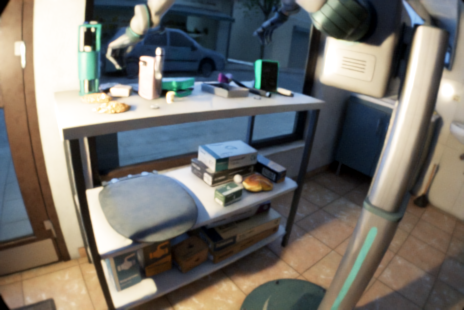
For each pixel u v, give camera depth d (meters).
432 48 0.448
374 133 2.152
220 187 1.164
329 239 1.648
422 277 1.313
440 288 1.214
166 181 1.184
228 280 1.274
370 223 0.625
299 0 0.459
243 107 0.892
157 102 0.833
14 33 0.719
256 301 1.117
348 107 2.310
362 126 2.233
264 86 1.184
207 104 0.871
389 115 2.013
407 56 0.523
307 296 1.038
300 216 1.868
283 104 1.020
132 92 0.912
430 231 1.765
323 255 1.503
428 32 0.443
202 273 1.156
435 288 1.219
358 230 0.658
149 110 0.736
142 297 0.980
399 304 1.139
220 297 1.169
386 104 2.008
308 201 2.070
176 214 0.971
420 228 1.802
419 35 0.460
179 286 1.080
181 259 1.113
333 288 0.745
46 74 0.865
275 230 1.479
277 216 1.442
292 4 1.014
